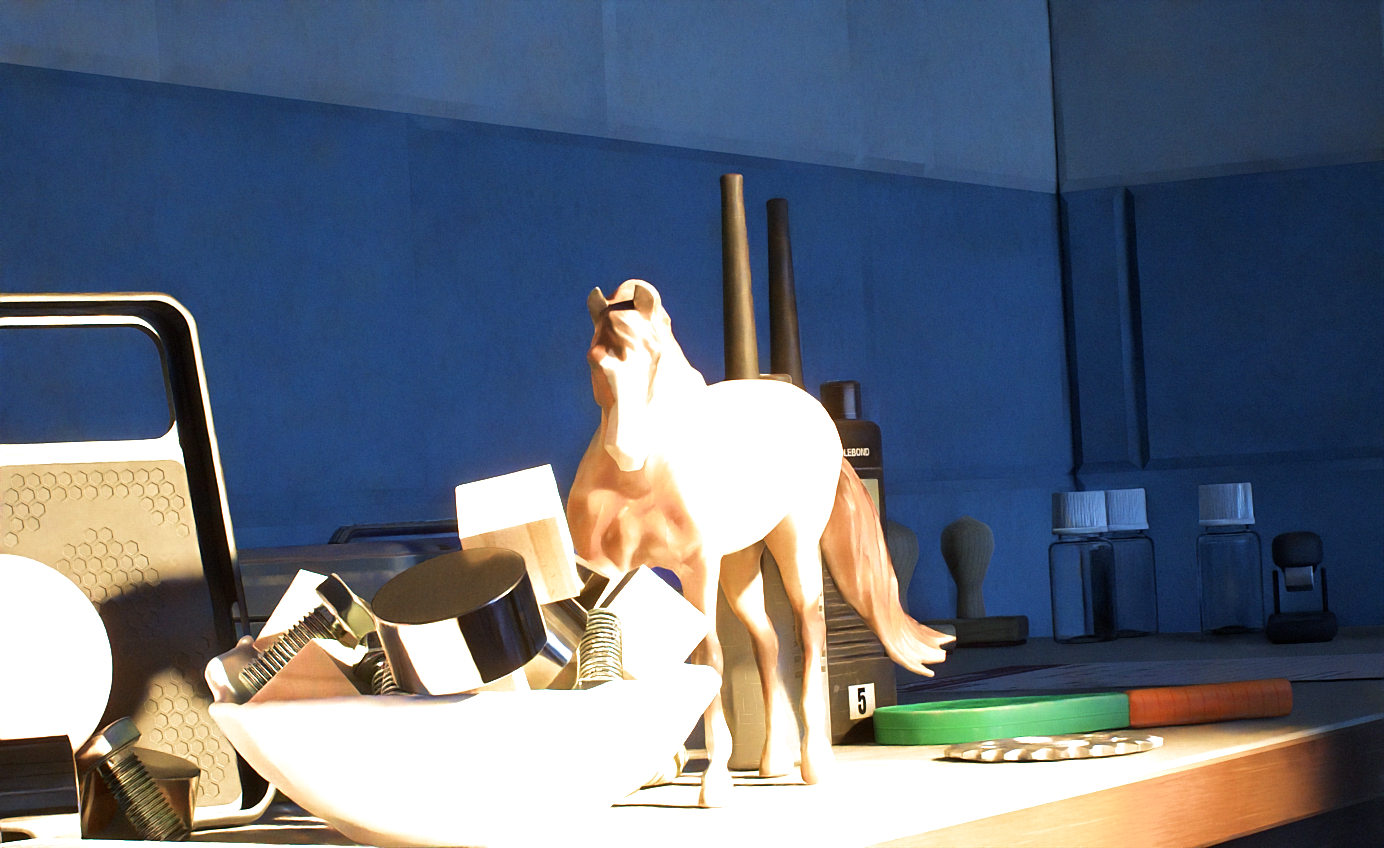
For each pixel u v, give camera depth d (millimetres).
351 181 1770
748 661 1185
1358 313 2410
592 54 1979
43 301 1082
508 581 871
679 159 2058
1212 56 2460
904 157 2311
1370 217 2404
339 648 952
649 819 1021
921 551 2301
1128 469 2497
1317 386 2425
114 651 1072
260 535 1688
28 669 948
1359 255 2409
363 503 1771
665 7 2054
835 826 966
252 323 1693
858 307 2241
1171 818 1125
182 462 1104
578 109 1963
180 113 1654
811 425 1107
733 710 1187
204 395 1104
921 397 2315
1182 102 2471
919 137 2331
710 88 2094
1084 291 2508
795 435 1097
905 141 2313
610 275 1982
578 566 953
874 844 947
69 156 1583
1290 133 2432
